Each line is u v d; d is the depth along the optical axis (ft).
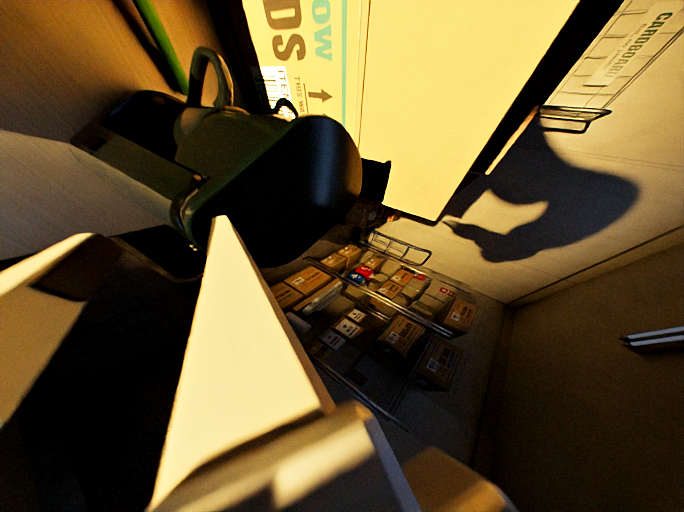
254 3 0.524
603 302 4.904
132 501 3.178
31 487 2.494
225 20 0.603
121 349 4.112
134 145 0.440
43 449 3.705
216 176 0.339
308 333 6.207
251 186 0.337
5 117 0.490
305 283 6.279
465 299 8.223
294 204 0.436
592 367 3.991
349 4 0.425
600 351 4.093
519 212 5.750
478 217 6.502
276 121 0.353
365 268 7.384
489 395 5.307
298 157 0.359
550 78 0.764
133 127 0.609
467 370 5.796
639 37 3.105
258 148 0.314
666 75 3.260
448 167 0.566
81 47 0.501
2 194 0.556
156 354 4.954
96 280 0.181
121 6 0.504
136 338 4.205
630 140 3.874
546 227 5.624
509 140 0.968
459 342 6.530
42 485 3.379
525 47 0.344
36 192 0.595
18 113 0.498
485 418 4.870
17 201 0.581
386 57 0.458
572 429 3.499
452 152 0.531
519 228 6.033
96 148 0.492
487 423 4.790
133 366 4.659
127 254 3.064
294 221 0.478
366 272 7.188
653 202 4.231
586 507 2.713
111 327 3.645
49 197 0.618
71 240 0.189
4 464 2.380
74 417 3.893
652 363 3.267
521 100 0.848
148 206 0.388
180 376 4.641
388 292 6.495
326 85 0.581
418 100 0.486
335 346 4.839
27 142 0.532
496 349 6.403
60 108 0.535
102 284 3.084
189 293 4.450
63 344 3.241
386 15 0.407
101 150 0.479
